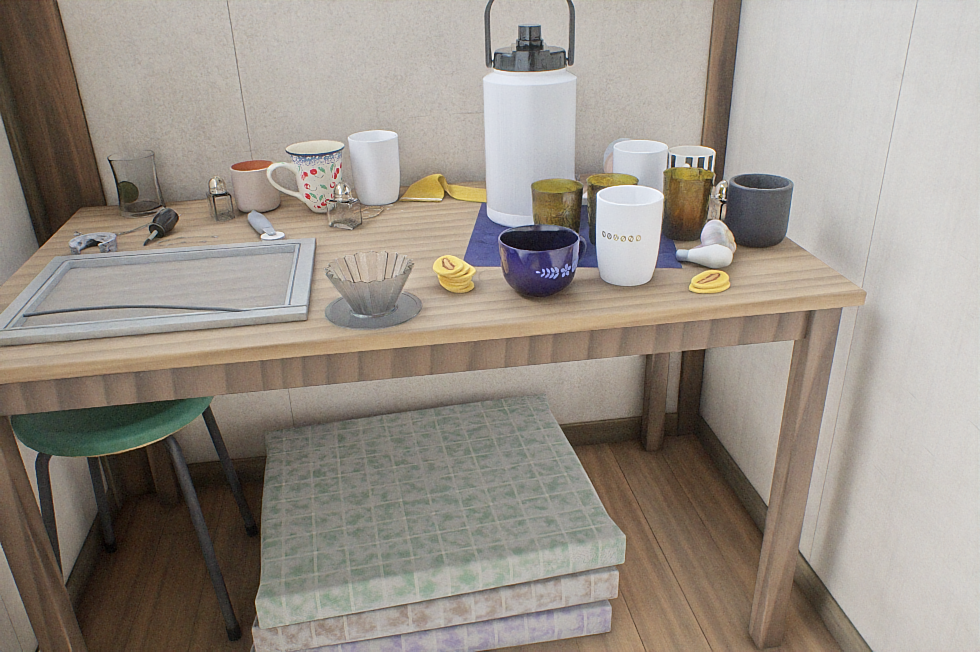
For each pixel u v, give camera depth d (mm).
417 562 1336
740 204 1220
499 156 1312
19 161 1435
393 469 1571
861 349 1262
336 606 1297
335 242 1317
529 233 1139
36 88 1432
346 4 1461
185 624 1477
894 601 1235
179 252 1260
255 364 1027
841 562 1377
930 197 1074
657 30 1564
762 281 1129
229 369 1025
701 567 1576
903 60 1103
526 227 1136
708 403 1899
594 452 1932
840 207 1285
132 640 1446
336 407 1817
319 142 1468
